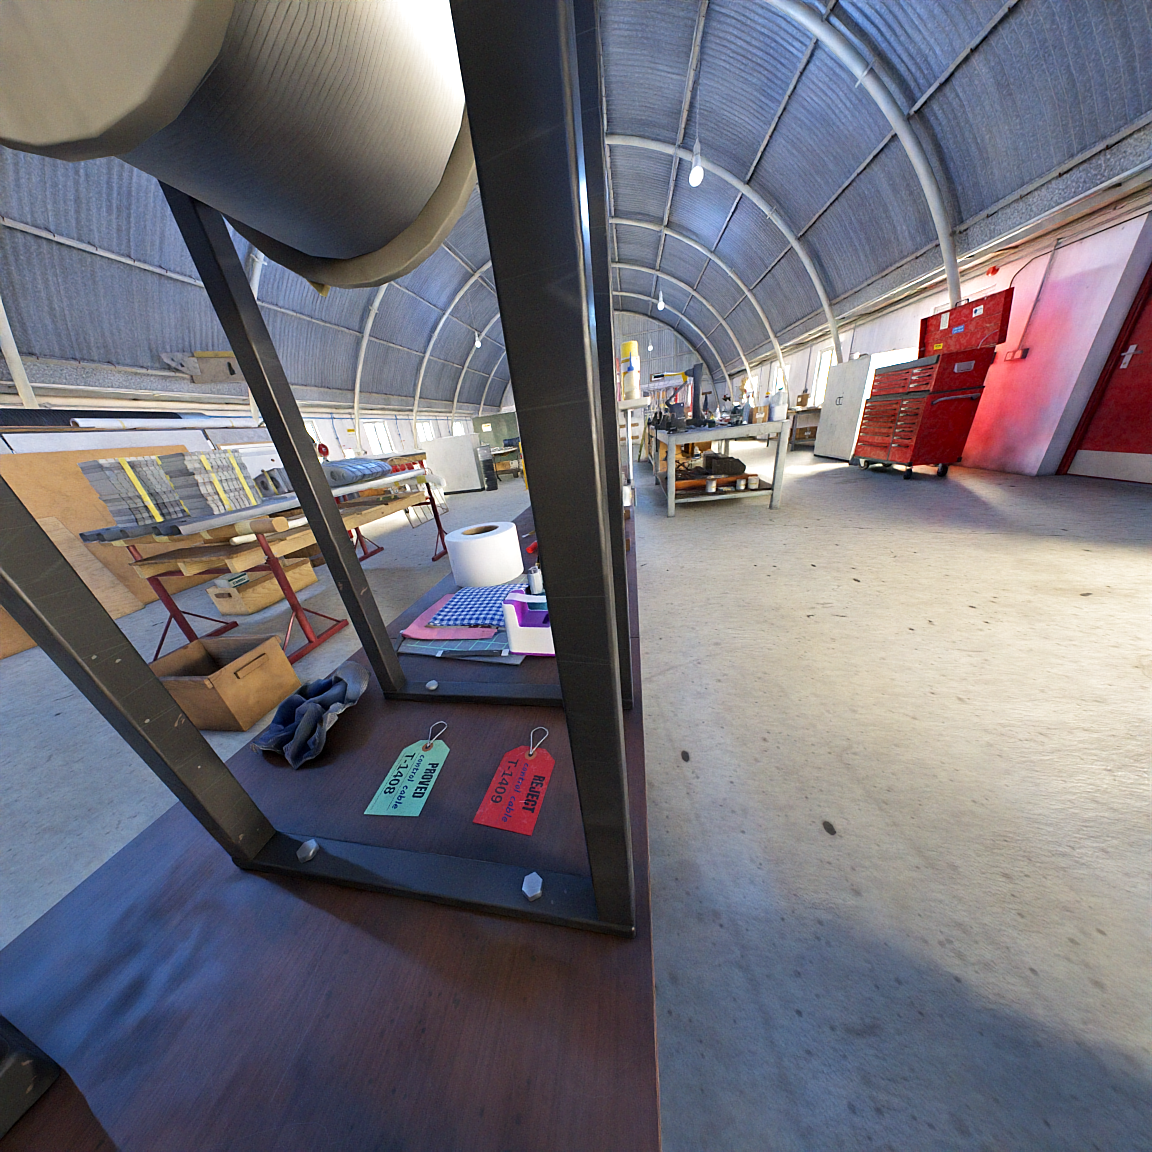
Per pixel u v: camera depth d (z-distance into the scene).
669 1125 0.542
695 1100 0.559
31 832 1.168
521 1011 0.185
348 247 0.211
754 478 3.568
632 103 4.871
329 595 2.891
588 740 0.140
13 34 0.102
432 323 8.933
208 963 0.220
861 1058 0.575
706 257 7.980
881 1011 0.615
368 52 0.135
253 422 4.863
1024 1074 0.544
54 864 1.055
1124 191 2.519
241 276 0.270
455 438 7.288
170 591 3.459
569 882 0.225
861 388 5.012
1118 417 2.994
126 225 3.735
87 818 1.191
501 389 15.758
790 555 2.461
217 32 0.099
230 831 0.249
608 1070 0.165
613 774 0.146
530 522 1.216
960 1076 0.549
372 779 0.330
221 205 0.171
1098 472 3.137
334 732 0.393
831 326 5.830
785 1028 0.612
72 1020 0.204
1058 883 0.738
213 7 0.095
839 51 3.202
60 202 3.312
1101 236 2.917
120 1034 0.196
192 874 0.271
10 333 3.344
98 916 0.252
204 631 2.532
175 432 3.815
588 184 0.202
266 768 0.358
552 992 0.190
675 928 0.749
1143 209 2.676
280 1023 0.192
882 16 2.969
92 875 0.280
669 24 3.820
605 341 0.233
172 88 0.104
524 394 0.089
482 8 0.063
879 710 1.189
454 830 0.276
